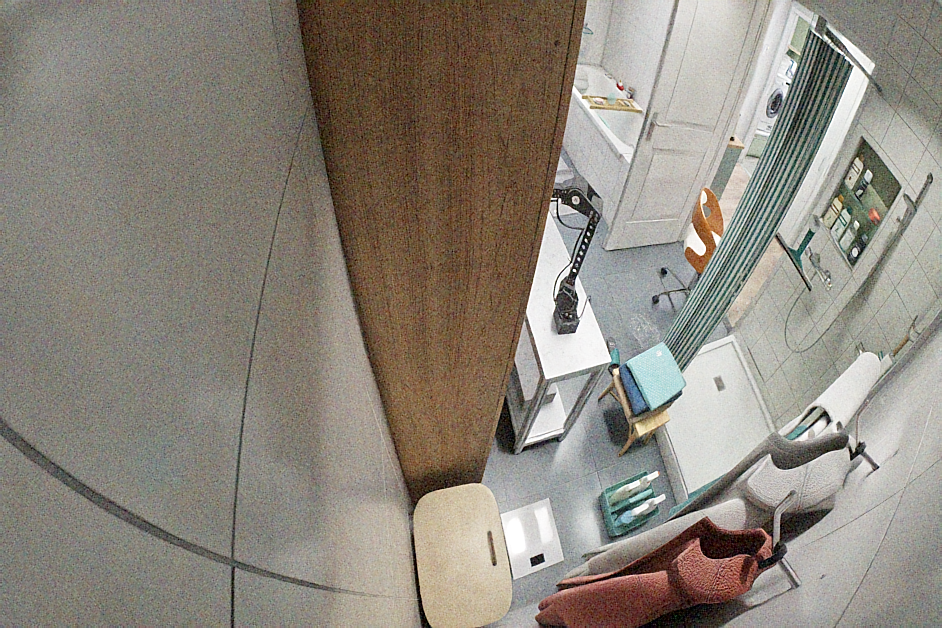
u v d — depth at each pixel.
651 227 2.748
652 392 1.591
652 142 2.160
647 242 2.870
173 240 0.116
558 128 0.467
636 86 3.215
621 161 2.669
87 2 0.052
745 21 1.538
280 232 0.256
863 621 0.062
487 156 0.479
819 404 0.449
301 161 0.325
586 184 1.091
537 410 1.550
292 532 0.204
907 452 0.139
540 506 1.756
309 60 0.344
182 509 0.100
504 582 1.103
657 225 2.745
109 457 0.068
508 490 1.832
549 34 0.374
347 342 0.503
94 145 0.067
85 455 0.058
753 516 0.370
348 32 0.335
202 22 0.129
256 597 0.138
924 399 0.170
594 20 3.407
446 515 1.236
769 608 0.174
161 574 0.078
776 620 0.148
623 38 3.247
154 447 0.091
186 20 0.114
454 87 0.404
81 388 0.060
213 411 0.137
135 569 0.066
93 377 0.066
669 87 1.877
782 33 2.703
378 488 0.622
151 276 0.100
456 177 0.493
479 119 0.439
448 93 0.408
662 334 2.393
